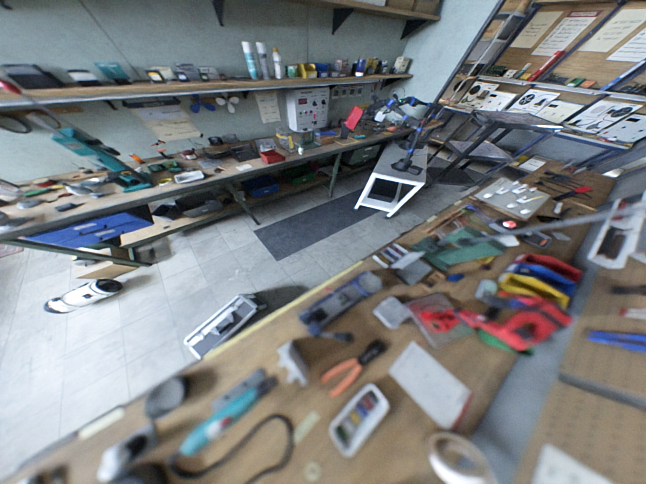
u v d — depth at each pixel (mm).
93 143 725
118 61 772
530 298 392
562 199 998
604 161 1911
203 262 1467
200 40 844
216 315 991
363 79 1289
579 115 1972
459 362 480
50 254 1457
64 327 1111
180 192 959
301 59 1131
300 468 351
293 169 1918
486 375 463
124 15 689
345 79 1214
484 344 512
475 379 457
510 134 2584
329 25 1057
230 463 351
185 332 1121
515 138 2571
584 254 731
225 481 337
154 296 1263
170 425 381
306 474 345
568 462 284
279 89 1214
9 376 948
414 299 594
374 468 354
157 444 363
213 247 1574
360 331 521
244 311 1012
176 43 814
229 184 1122
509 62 2186
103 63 724
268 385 376
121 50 753
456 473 304
